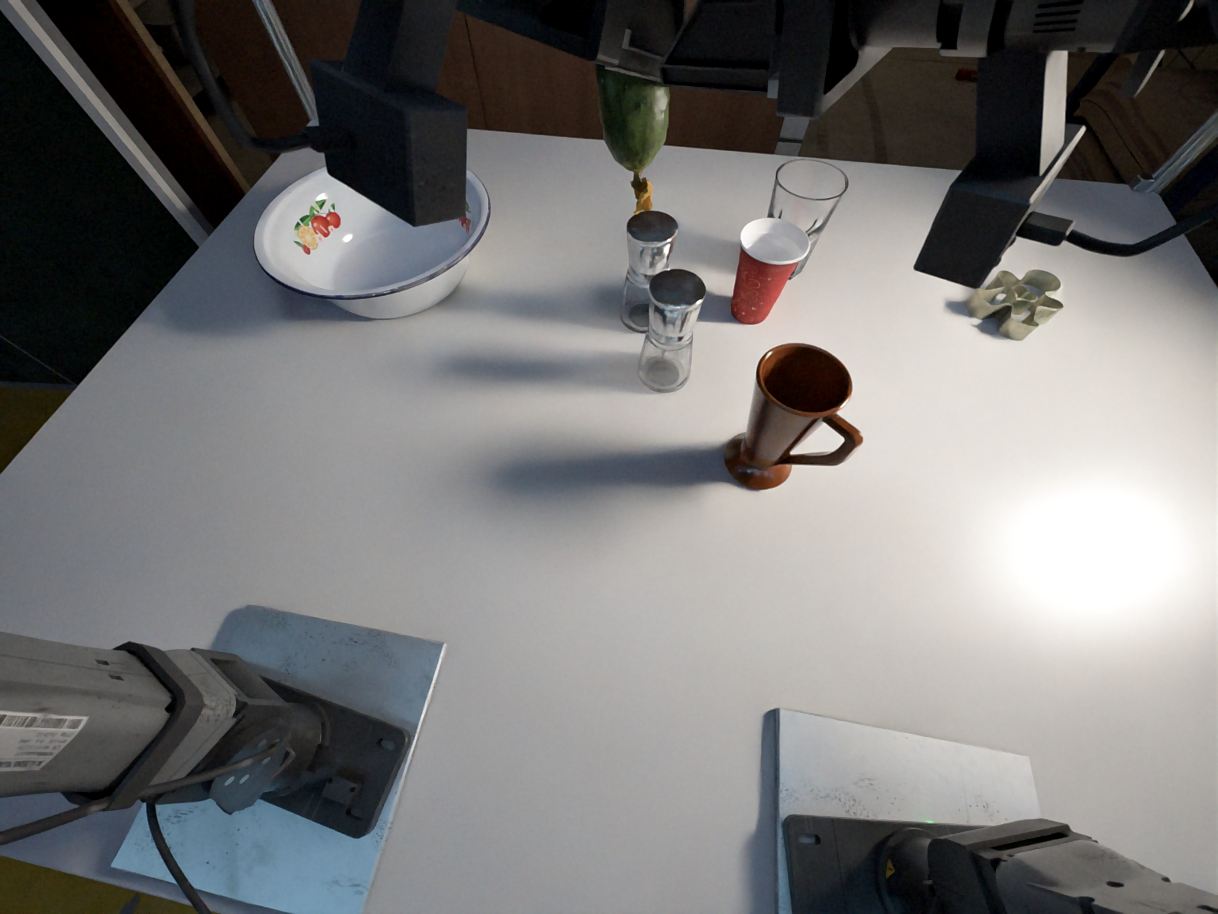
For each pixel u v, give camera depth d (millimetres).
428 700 418
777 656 439
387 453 550
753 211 754
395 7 187
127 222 903
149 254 965
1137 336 619
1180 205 1460
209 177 1249
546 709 421
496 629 454
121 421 576
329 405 583
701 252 709
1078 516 501
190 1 138
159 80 1054
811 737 400
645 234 519
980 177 213
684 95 935
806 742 398
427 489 527
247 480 535
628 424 564
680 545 492
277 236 623
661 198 774
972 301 636
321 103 215
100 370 615
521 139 864
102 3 944
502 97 1002
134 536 505
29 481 538
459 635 452
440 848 375
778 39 219
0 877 1051
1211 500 508
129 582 481
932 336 624
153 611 467
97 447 559
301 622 451
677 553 488
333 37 967
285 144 197
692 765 399
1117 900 199
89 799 225
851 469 531
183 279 696
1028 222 221
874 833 361
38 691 189
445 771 400
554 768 400
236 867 364
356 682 425
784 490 520
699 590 469
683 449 547
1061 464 531
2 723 176
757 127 957
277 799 376
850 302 656
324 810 372
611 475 532
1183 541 487
